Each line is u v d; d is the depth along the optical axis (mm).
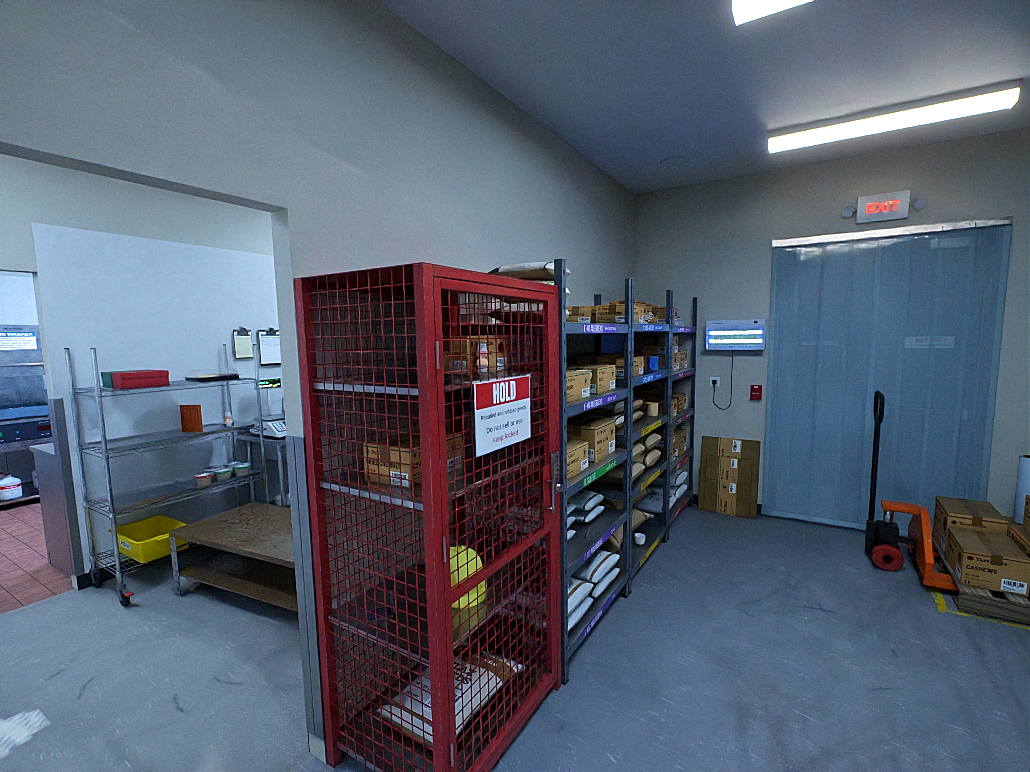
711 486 4468
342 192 1830
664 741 1957
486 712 1996
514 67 2427
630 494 3001
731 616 2812
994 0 1991
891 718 2054
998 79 2624
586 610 2579
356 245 1896
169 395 3640
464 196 2453
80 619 2893
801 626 2705
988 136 3349
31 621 2881
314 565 1783
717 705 2142
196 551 3804
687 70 2481
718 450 4468
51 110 1135
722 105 2870
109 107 1226
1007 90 2651
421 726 1820
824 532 3962
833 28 2157
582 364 2914
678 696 2199
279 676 2374
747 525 4133
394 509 2134
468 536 2611
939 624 2702
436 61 2235
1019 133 3269
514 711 1940
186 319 3715
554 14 2031
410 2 1944
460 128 2403
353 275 1592
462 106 2408
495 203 2688
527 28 2121
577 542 2545
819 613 2827
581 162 3611
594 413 3178
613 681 2301
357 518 1961
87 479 3248
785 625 2717
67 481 3161
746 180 4151
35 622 2870
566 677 2297
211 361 3883
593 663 2429
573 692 2234
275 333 4301
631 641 2598
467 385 1577
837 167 3810
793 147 3267
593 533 2656
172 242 3612
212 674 2396
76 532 3211
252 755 1924
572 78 2540
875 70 2512
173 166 1352
